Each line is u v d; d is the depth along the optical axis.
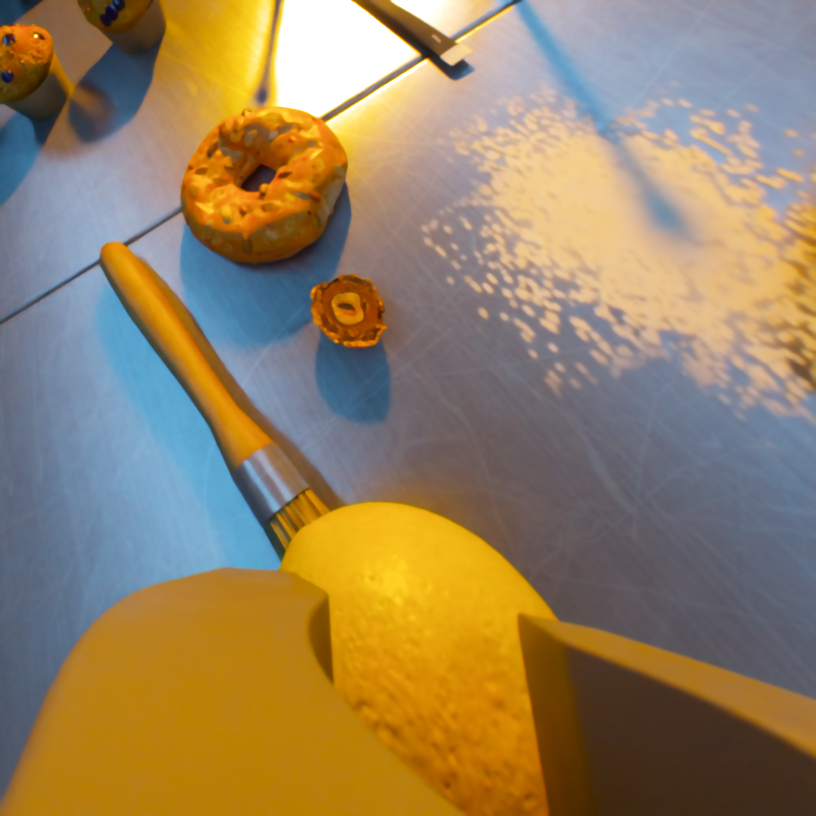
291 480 0.166
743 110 0.175
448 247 0.197
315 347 0.202
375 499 0.169
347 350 0.196
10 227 0.324
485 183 0.203
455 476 0.162
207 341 0.224
